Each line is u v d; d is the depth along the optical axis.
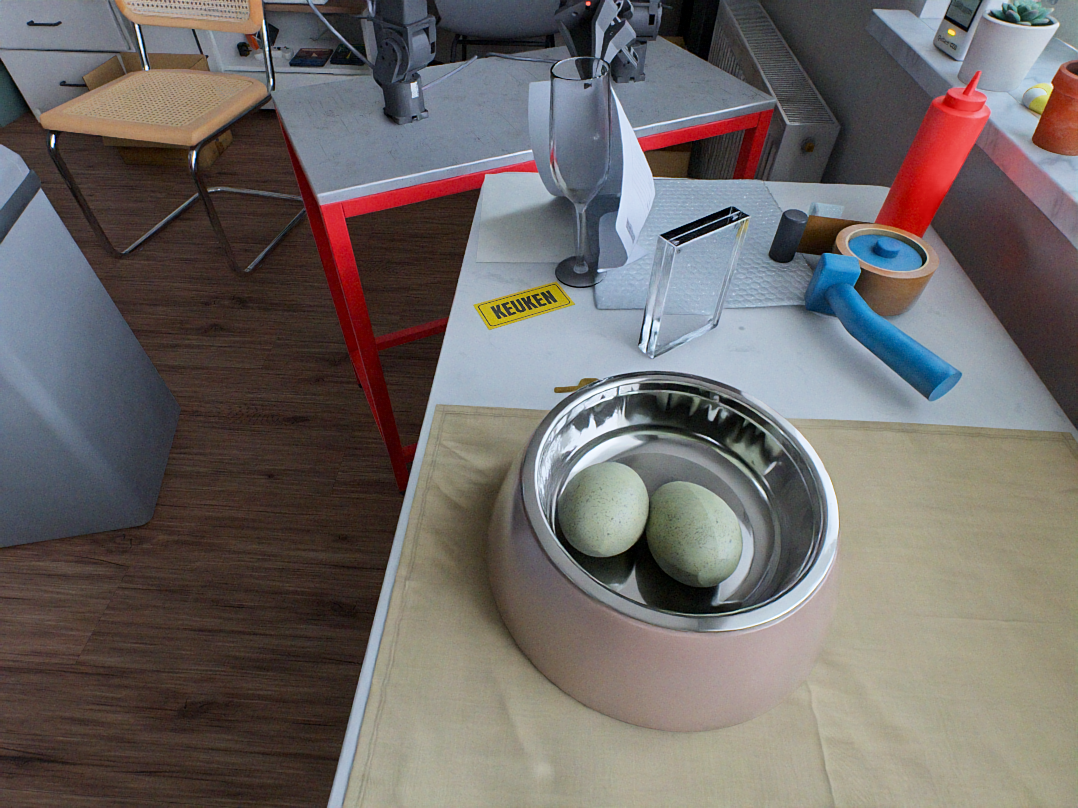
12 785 0.959
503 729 0.366
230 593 1.178
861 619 0.414
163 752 0.992
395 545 0.451
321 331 1.703
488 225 0.750
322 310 1.766
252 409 1.502
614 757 0.357
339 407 1.509
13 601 1.164
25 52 2.387
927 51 0.840
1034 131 0.666
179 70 1.851
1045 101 0.690
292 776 0.970
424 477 0.491
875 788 0.347
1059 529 0.463
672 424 0.473
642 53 1.042
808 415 0.541
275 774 0.972
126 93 1.712
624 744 0.361
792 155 1.166
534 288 0.664
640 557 0.414
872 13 0.974
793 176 1.197
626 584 0.401
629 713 0.359
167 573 1.205
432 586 0.428
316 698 1.049
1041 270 0.676
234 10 1.713
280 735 1.010
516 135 0.923
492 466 0.499
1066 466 0.504
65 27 2.310
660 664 0.332
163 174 2.312
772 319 0.631
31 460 1.069
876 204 0.792
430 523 0.463
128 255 1.910
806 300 0.636
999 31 0.703
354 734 0.365
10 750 0.992
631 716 0.360
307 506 1.313
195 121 1.576
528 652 0.388
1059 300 0.649
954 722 0.371
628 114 0.979
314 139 0.909
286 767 0.978
